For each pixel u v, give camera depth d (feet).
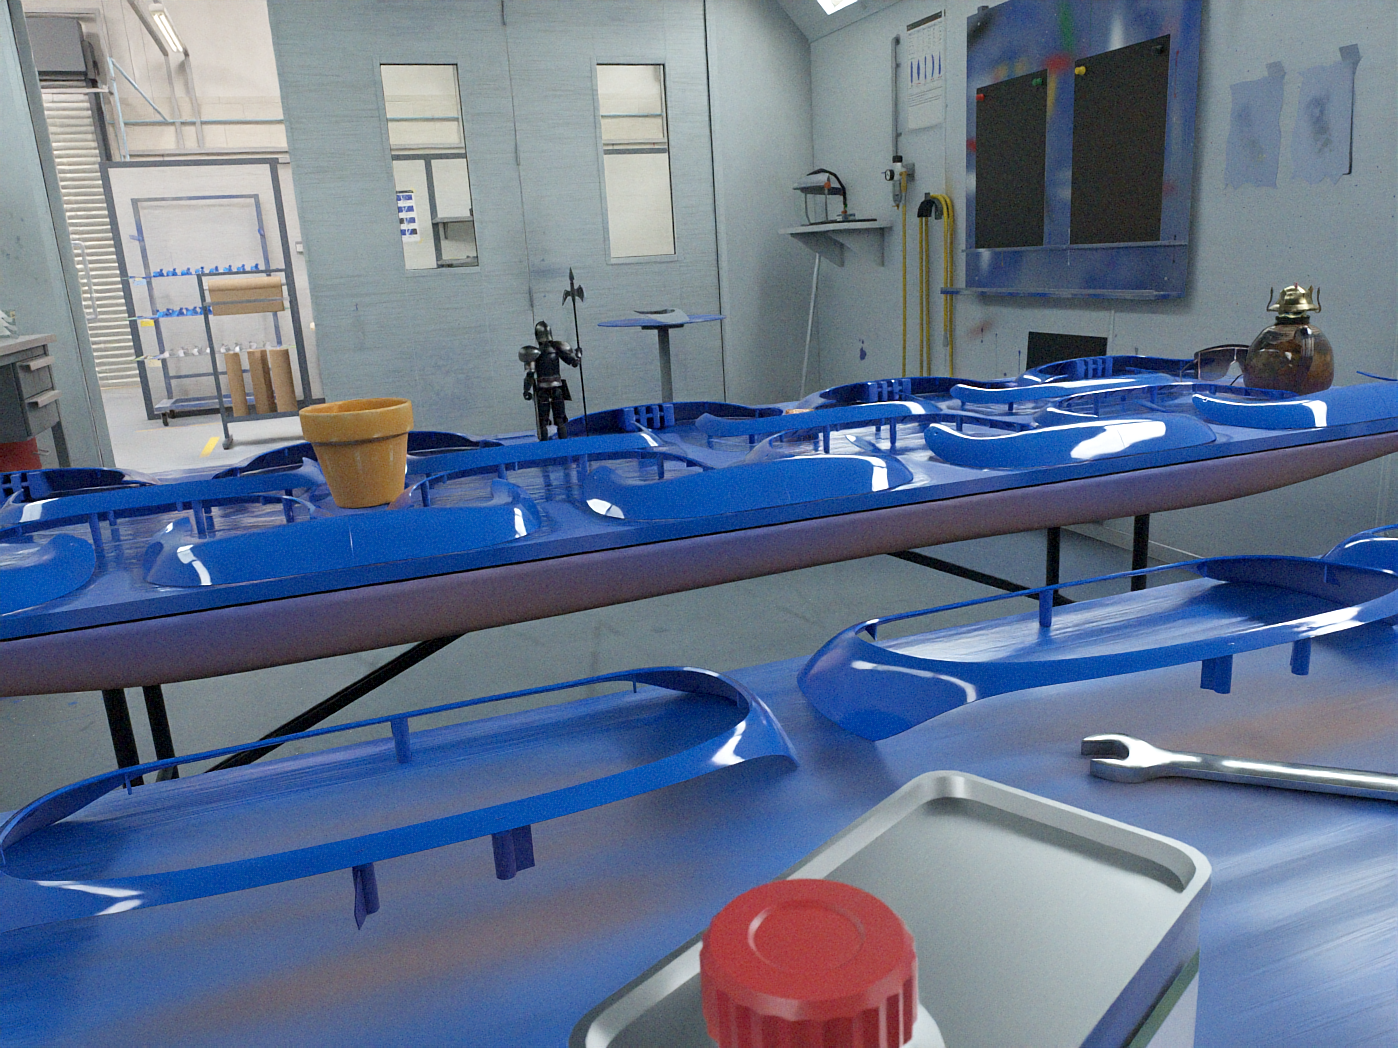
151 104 33.066
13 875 1.825
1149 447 4.700
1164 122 10.296
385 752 2.209
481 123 15.756
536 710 2.372
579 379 17.122
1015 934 0.627
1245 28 9.426
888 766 2.024
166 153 37.049
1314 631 2.056
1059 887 0.670
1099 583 10.660
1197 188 10.177
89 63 35.138
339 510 4.500
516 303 16.512
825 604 10.520
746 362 18.000
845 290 17.188
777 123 17.262
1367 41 8.389
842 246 17.054
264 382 23.091
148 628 3.417
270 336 28.681
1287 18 9.022
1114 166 11.005
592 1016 0.561
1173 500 4.811
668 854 1.771
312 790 2.064
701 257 17.369
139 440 24.545
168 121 36.865
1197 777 1.896
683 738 2.192
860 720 2.158
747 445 5.450
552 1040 1.363
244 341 28.488
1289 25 9.013
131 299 27.349
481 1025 1.398
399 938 1.590
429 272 15.954
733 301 17.679
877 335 16.408
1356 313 8.803
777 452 4.602
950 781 0.789
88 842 1.920
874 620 2.493
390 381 16.124
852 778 1.986
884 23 14.978
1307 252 9.155
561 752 2.161
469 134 15.717
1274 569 2.819
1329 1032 1.299
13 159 13.842
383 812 1.964
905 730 2.062
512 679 9.090
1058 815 0.737
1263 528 10.004
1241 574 2.896
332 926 1.629
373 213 15.520
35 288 14.242
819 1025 0.470
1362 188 8.600
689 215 17.145
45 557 3.603
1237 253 9.845
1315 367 5.697
